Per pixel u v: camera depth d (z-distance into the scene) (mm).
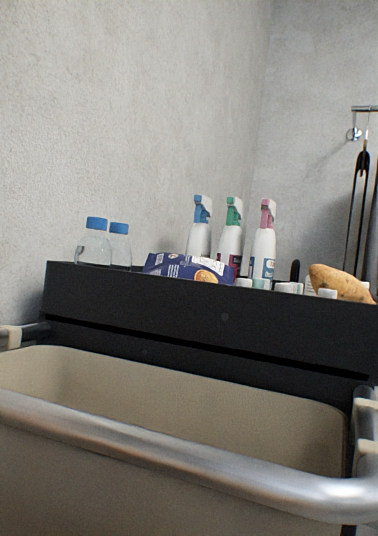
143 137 1012
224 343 555
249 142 1951
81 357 609
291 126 2032
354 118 1719
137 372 577
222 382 535
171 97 1129
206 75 1348
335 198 1956
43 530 342
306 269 1994
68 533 334
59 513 338
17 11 617
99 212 876
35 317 731
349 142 1940
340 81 1959
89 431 299
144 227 1072
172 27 1087
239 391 527
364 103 1921
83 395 606
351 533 496
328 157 1970
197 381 547
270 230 1050
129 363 581
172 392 558
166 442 283
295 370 522
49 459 341
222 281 645
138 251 1057
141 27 945
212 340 560
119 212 950
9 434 355
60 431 306
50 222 738
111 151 891
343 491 247
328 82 1977
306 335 519
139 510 313
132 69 930
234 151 1741
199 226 1106
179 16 1117
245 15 1662
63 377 618
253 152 2044
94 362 601
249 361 543
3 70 606
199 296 568
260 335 538
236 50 1607
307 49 2014
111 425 299
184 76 1191
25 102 652
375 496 251
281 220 2040
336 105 1963
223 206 1687
